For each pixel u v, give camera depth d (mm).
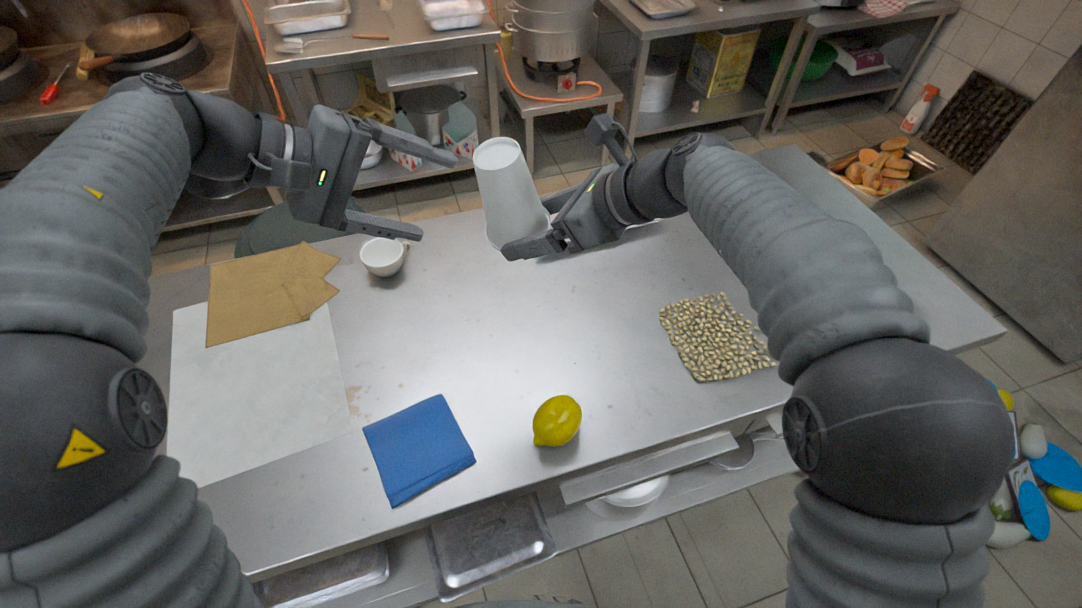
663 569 1503
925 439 215
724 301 1051
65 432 197
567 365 956
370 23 2068
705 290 1075
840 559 247
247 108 2031
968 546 224
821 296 271
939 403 217
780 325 286
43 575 204
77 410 202
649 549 1538
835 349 262
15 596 206
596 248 1157
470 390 922
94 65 1689
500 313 1036
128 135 333
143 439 228
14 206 237
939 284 1085
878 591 240
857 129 3015
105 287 243
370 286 1084
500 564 1324
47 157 289
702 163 436
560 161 2812
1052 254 1866
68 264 238
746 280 332
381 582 1250
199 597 252
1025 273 1965
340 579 1263
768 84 2957
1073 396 1870
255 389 922
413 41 1961
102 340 235
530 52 2381
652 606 1442
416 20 2087
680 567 1506
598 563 1513
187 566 246
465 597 1457
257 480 817
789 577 291
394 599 1279
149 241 303
